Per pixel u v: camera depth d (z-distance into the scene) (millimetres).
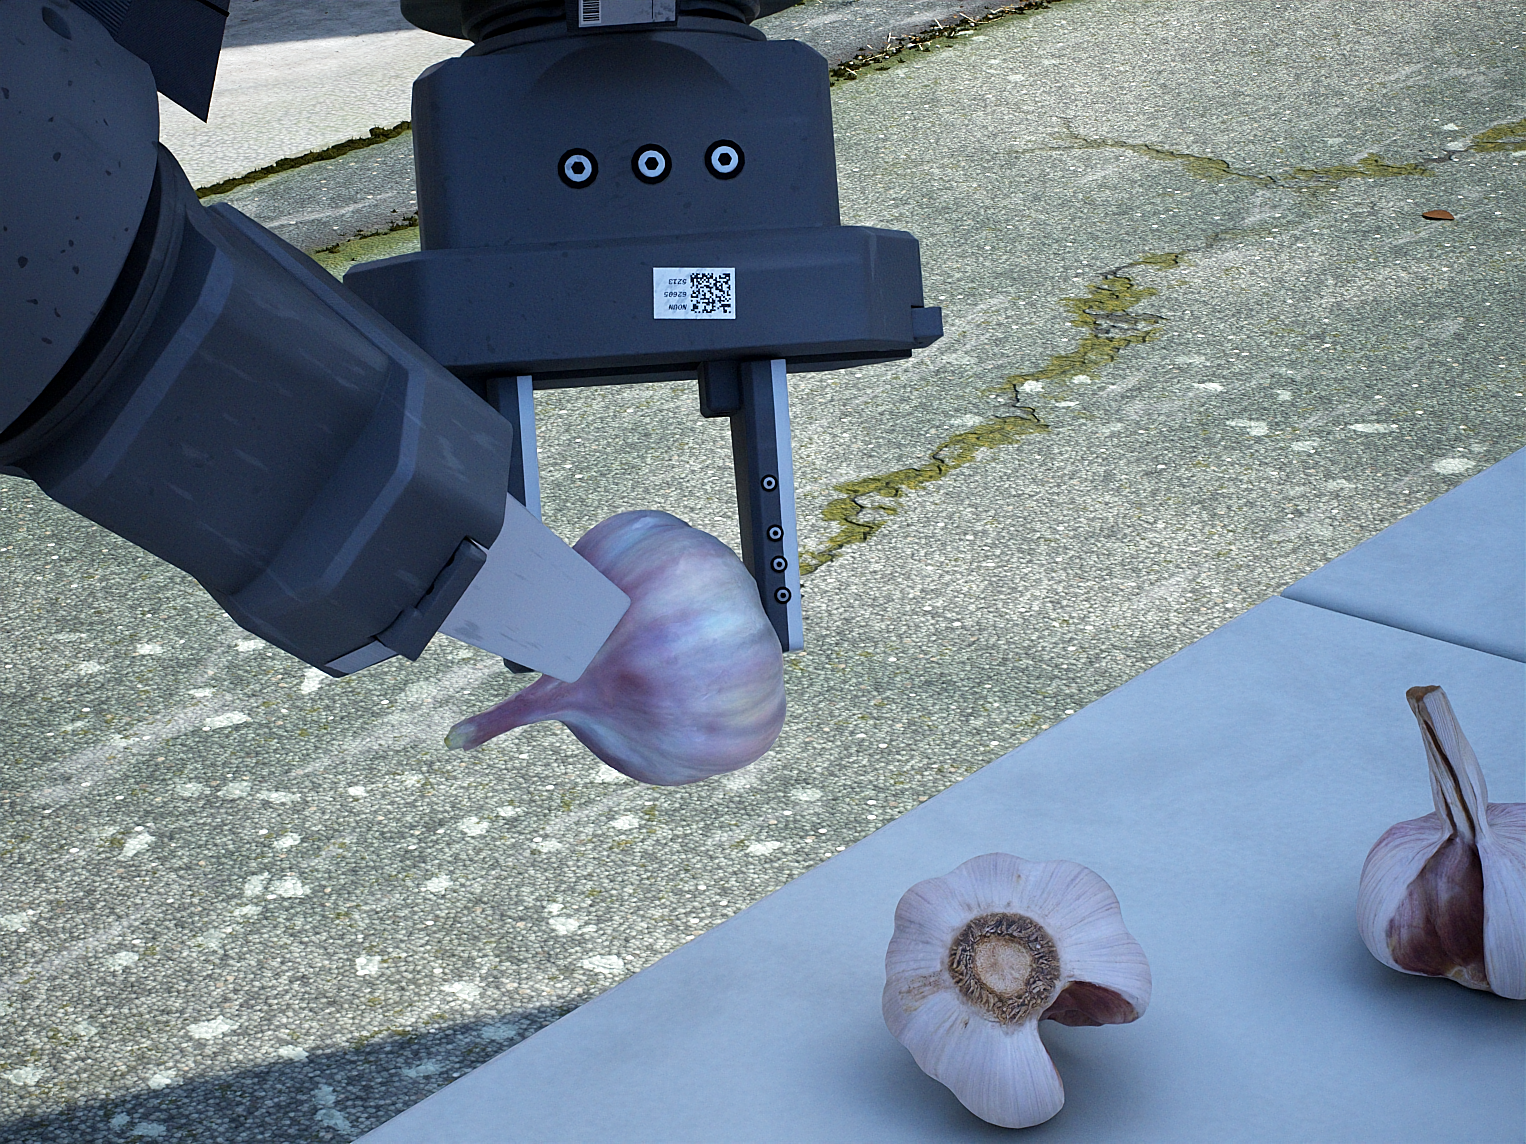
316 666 584
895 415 3224
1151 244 3687
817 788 2498
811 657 2716
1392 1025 750
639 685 661
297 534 572
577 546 681
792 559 690
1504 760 868
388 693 2686
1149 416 3191
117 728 2647
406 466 561
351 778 2547
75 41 541
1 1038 2212
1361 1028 749
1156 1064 739
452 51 4618
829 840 2421
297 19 4830
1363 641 940
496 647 629
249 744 2610
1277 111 4164
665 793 2501
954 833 843
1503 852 739
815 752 2555
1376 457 3068
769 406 687
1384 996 761
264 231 630
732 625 662
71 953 2314
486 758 2569
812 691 2656
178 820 2495
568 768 2547
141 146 543
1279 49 4440
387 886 2385
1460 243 3641
